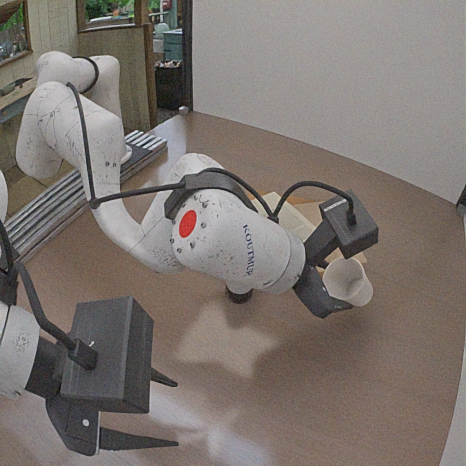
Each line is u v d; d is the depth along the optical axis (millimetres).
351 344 521
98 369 140
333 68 844
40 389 166
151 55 2195
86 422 180
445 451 327
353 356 503
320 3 724
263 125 1108
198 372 477
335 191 298
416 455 342
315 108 963
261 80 998
